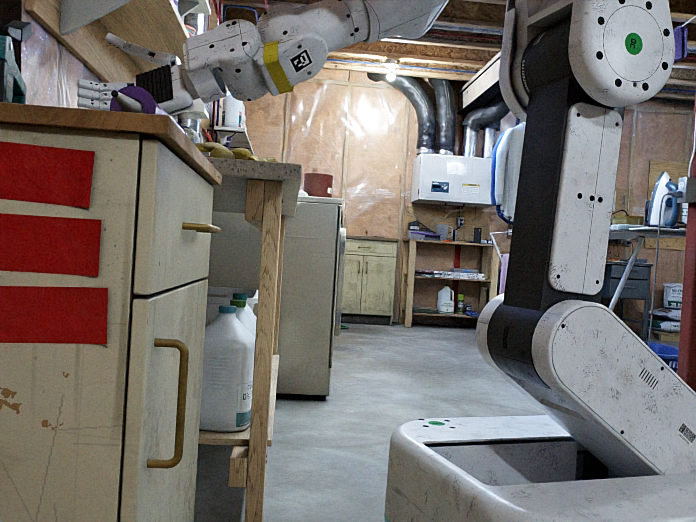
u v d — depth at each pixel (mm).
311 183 3496
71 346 712
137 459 722
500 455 1099
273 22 995
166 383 863
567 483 889
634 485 898
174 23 1874
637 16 906
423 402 3104
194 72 973
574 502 818
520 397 3362
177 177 851
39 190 706
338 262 3065
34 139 705
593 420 936
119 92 738
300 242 2970
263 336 1436
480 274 6514
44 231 707
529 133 1021
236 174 1397
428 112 6516
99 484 716
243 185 1595
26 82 1457
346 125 6783
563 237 940
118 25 1921
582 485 884
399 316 6805
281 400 2964
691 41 5099
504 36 1073
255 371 1435
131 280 720
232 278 2947
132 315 719
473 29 5112
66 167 708
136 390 720
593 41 883
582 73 902
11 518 708
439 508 920
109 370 716
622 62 900
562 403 1085
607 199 963
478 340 1061
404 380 3632
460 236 6890
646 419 947
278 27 987
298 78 1016
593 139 952
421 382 3604
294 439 2362
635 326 7095
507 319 991
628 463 1021
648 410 948
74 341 711
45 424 710
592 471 1347
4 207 703
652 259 7111
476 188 6427
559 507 798
